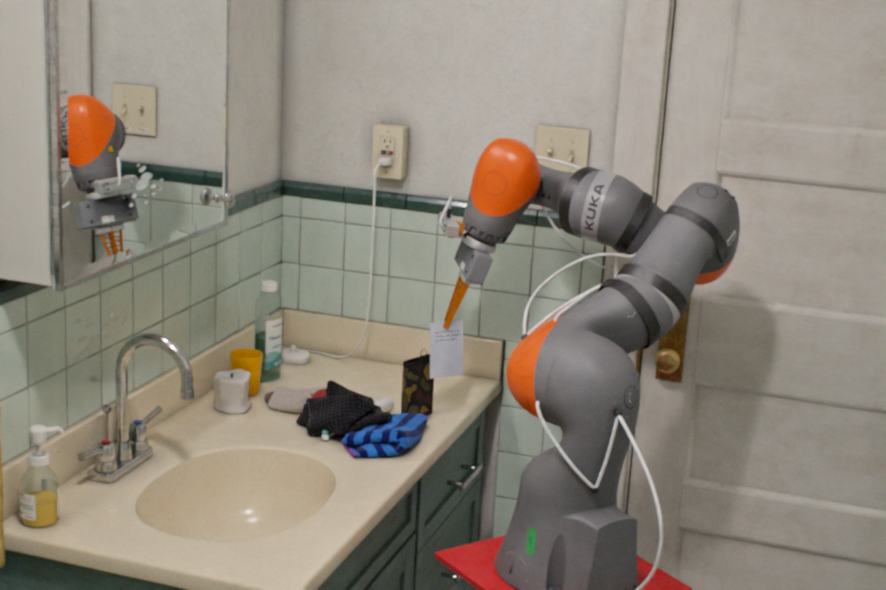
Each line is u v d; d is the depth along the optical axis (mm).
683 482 3013
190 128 2428
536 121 2927
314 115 3089
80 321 2406
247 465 2618
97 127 2143
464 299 3066
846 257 2797
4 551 2151
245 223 2984
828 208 2786
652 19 2778
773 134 2775
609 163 2898
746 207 2839
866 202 2759
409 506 2646
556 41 2873
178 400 2771
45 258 2108
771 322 2866
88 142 2124
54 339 2336
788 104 2764
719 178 2838
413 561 2699
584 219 2580
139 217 2301
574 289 2977
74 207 2111
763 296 2871
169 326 2718
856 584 2951
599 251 2939
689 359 2942
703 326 2915
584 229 2594
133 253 2302
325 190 3107
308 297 3191
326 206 3122
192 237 2492
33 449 2312
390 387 2986
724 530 3007
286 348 3215
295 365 3097
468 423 2857
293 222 3158
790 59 2742
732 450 2971
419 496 2687
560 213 2611
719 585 3053
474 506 3102
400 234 3079
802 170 2774
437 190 3036
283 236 3175
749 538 2993
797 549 2969
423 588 2821
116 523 2258
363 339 3157
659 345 2953
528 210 2968
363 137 3064
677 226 2456
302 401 2777
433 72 2975
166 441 2616
